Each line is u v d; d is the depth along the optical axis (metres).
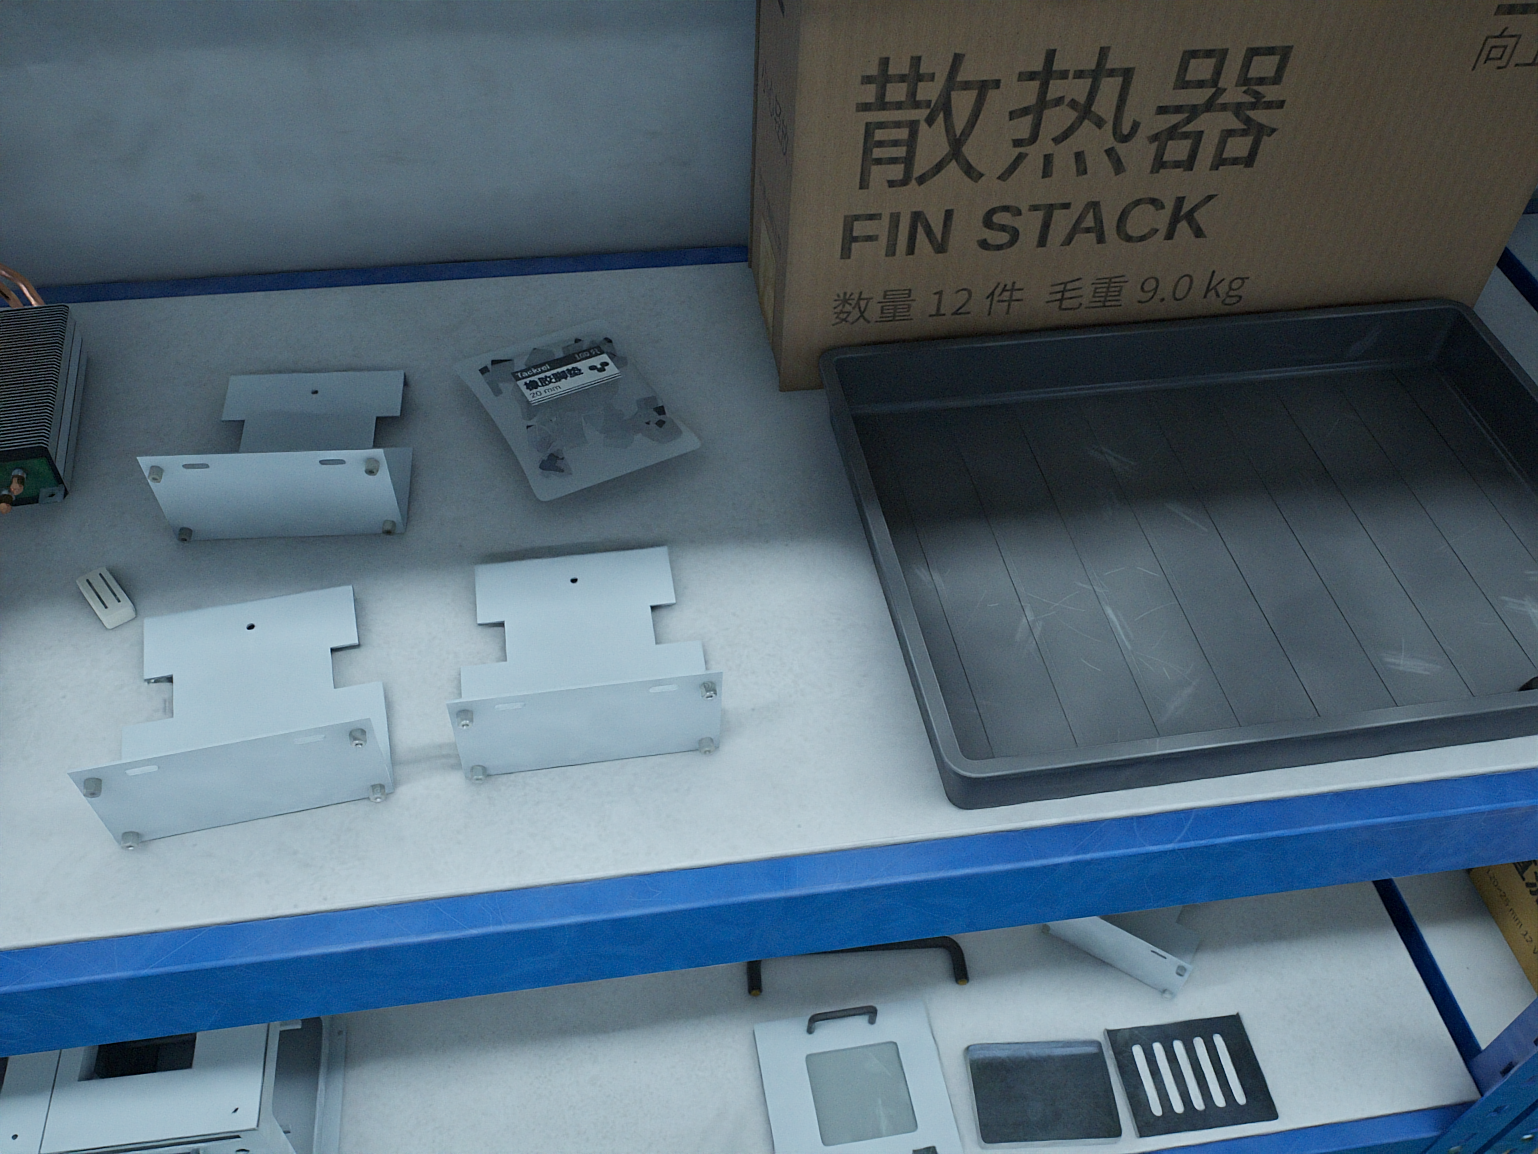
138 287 0.788
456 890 0.535
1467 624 0.643
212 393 0.727
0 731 0.577
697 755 0.582
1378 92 0.662
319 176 0.778
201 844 0.544
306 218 0.796
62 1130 0.742
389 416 0.707
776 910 0.547
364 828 0.552
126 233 0.785
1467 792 0.584
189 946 0.515
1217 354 0.747
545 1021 0.957
